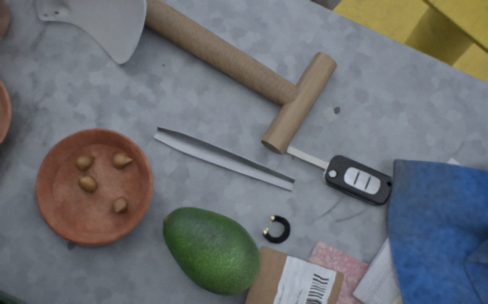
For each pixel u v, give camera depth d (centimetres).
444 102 68.4
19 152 66.7
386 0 163.7
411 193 65.7
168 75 68.6
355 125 67.7
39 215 65.3
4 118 66.7
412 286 62.4
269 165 66.7
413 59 69.3
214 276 58.1
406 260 63.5
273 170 65.7
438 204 64.9
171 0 70.4
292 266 64.2
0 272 64.1
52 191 65.2
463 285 62.9
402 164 65.6
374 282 63.5
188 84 68.4
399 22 162.5
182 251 59.1
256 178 66.0
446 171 66.1
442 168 66.2
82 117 67.5
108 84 68.3
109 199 65.2
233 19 70.0
